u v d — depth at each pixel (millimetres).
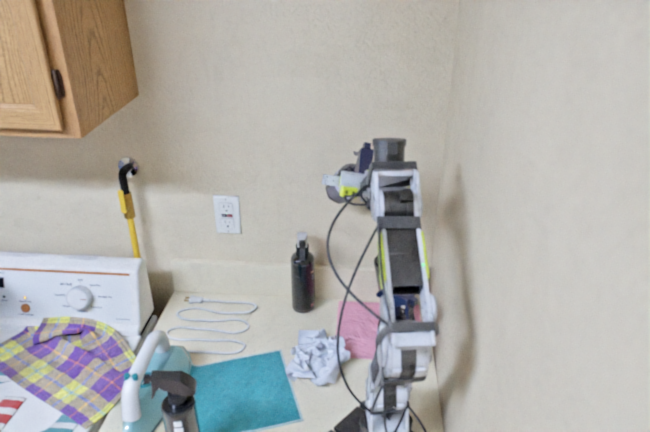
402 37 1262
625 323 399
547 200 581
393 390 1051
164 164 1445
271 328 1471
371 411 1027
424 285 856
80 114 1083
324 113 1356
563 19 555
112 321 1434
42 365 1323
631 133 402
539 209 606
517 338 670
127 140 1419
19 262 1424
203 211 1504
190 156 1430
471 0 1079
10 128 1091
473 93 1018
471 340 945
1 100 1052
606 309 430
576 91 512
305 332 1426
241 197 1477
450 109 1297
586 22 495
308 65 1304
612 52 439
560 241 537
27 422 1186
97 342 1404
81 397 1235
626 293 399
